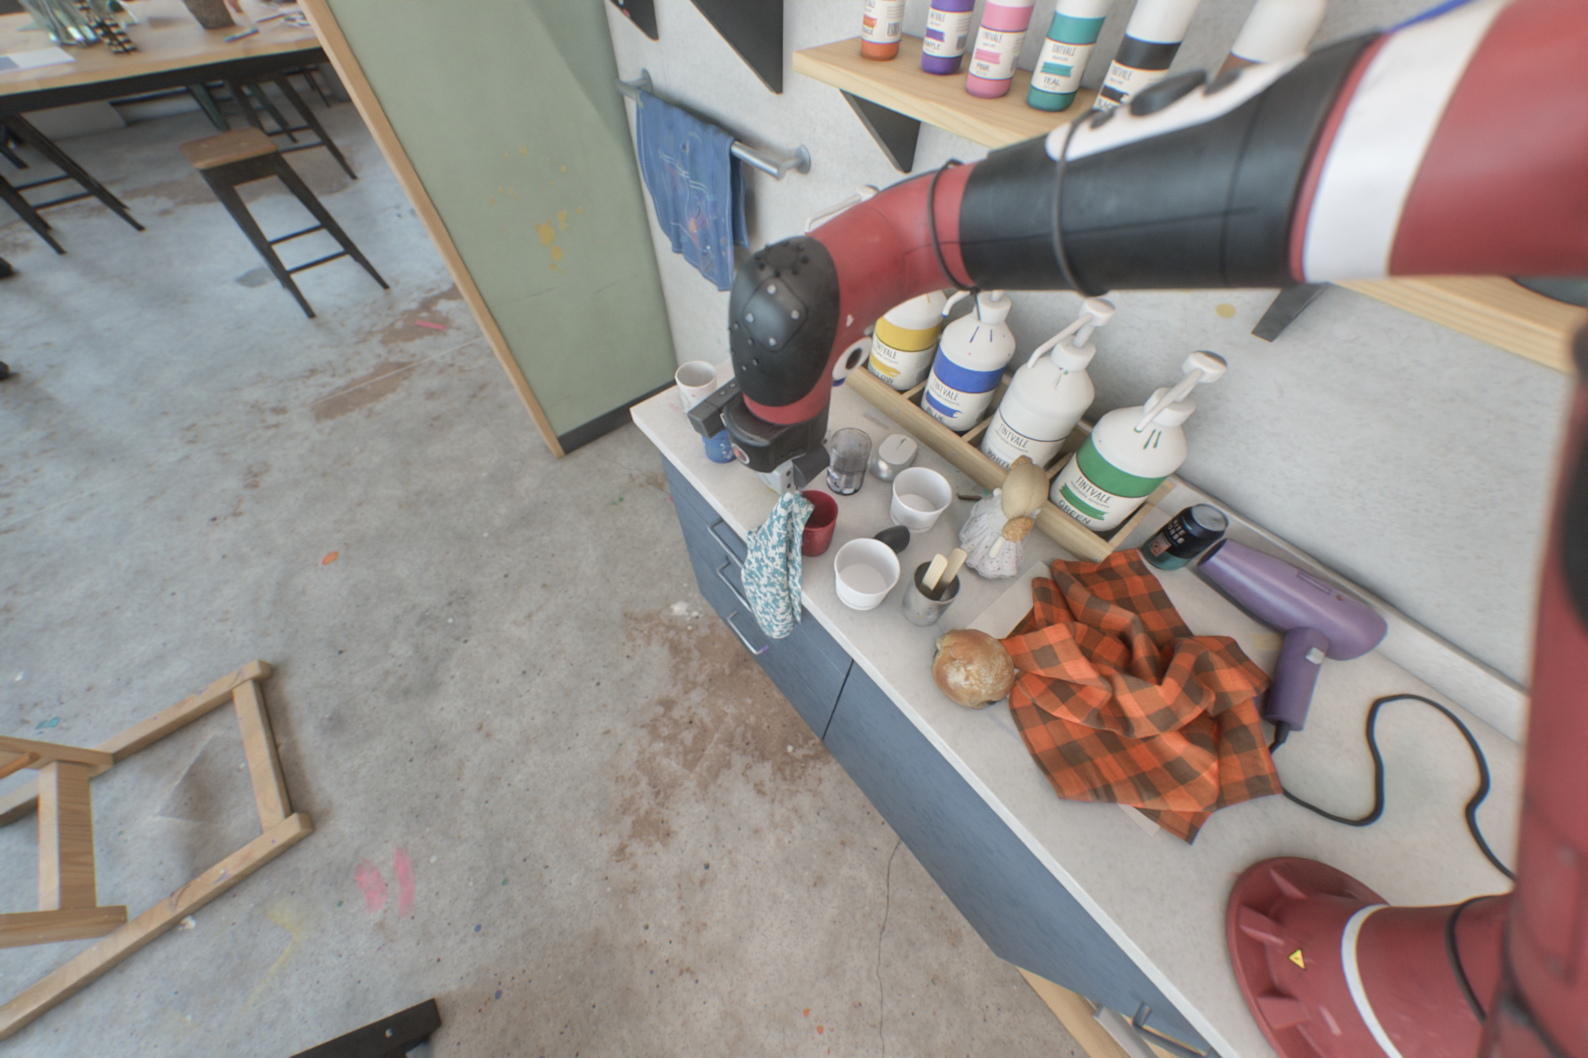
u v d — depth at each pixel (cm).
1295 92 19.7
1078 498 70.6
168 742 142.1
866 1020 112.0
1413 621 63.2
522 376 170.5
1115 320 71.8
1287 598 64.0
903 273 38.1
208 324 250.3
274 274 263.0
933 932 120.8
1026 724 61.1
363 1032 92.8
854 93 63.4
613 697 150.8
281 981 114.2
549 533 183.4
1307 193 19.9
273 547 178.5
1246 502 71.2
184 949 117.1
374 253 289.9
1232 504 72.7
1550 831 12.6
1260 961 48.1
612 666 156.1
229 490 192.4
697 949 118.4
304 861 126.9
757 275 33.3
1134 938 50.0
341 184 338.5
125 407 216.8
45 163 350.2
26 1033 109.0
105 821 131.2
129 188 330.9
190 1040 108.7
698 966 116.7
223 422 212.6
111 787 135.6
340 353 239.1
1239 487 70.8
